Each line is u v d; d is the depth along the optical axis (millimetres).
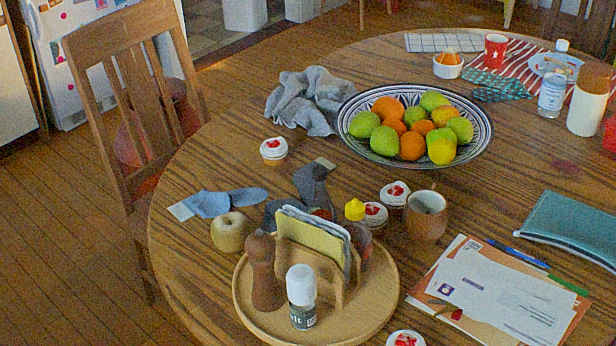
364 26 3827
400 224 1201
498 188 1279
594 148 1383
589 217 1184
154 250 1169
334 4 4085
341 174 1342
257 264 922
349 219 994
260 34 3779
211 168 1381
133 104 1665
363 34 3726
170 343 1883
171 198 1299
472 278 1058
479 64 1743
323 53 3525
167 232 1210
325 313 984
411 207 1173
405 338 917
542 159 1357
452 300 1017
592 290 1029
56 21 2612
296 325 944
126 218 1718
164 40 3152
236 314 1032
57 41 2659
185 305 1052
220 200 1263
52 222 2388
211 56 3552
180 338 1899
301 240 974
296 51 3562
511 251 1113
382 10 4042
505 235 1160
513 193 1263
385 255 1082
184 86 1964
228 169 1375
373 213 1161
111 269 2161
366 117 1353
